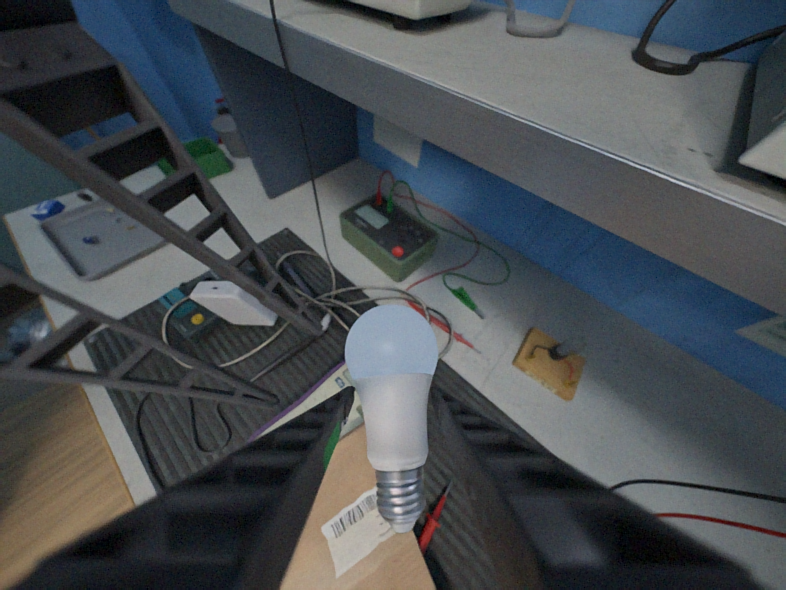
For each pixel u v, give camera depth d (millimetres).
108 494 311
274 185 547
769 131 103
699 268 123
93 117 89
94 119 89
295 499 63
